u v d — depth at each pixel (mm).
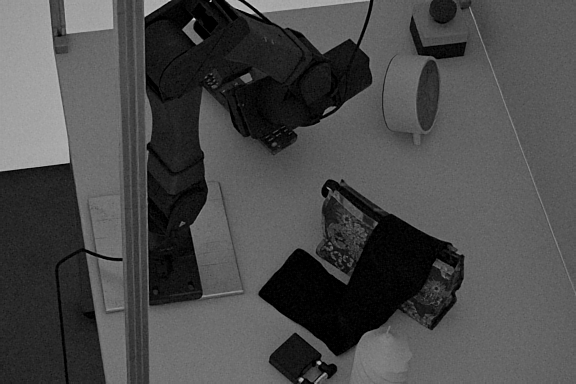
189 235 2110
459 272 2028
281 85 2093
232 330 2056
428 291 2025
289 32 1983
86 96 2275
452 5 2317
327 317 2068
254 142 2244
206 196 2025
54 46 2329
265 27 1930
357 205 2042
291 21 2387
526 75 2205
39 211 3035
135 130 1204
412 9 2416
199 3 1822
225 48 1814
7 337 2865
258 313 2073
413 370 2036
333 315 2070
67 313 2902
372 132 2267
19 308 2903
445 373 2036
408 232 2015
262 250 2133
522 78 2223
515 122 2278
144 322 1420
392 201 2196
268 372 2021
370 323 2058
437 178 2224
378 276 2048
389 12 2409
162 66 1780
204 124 2258
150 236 2059
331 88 2082
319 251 2125
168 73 1776
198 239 2127
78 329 2884
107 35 2348
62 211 3038
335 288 2100
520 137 2264
